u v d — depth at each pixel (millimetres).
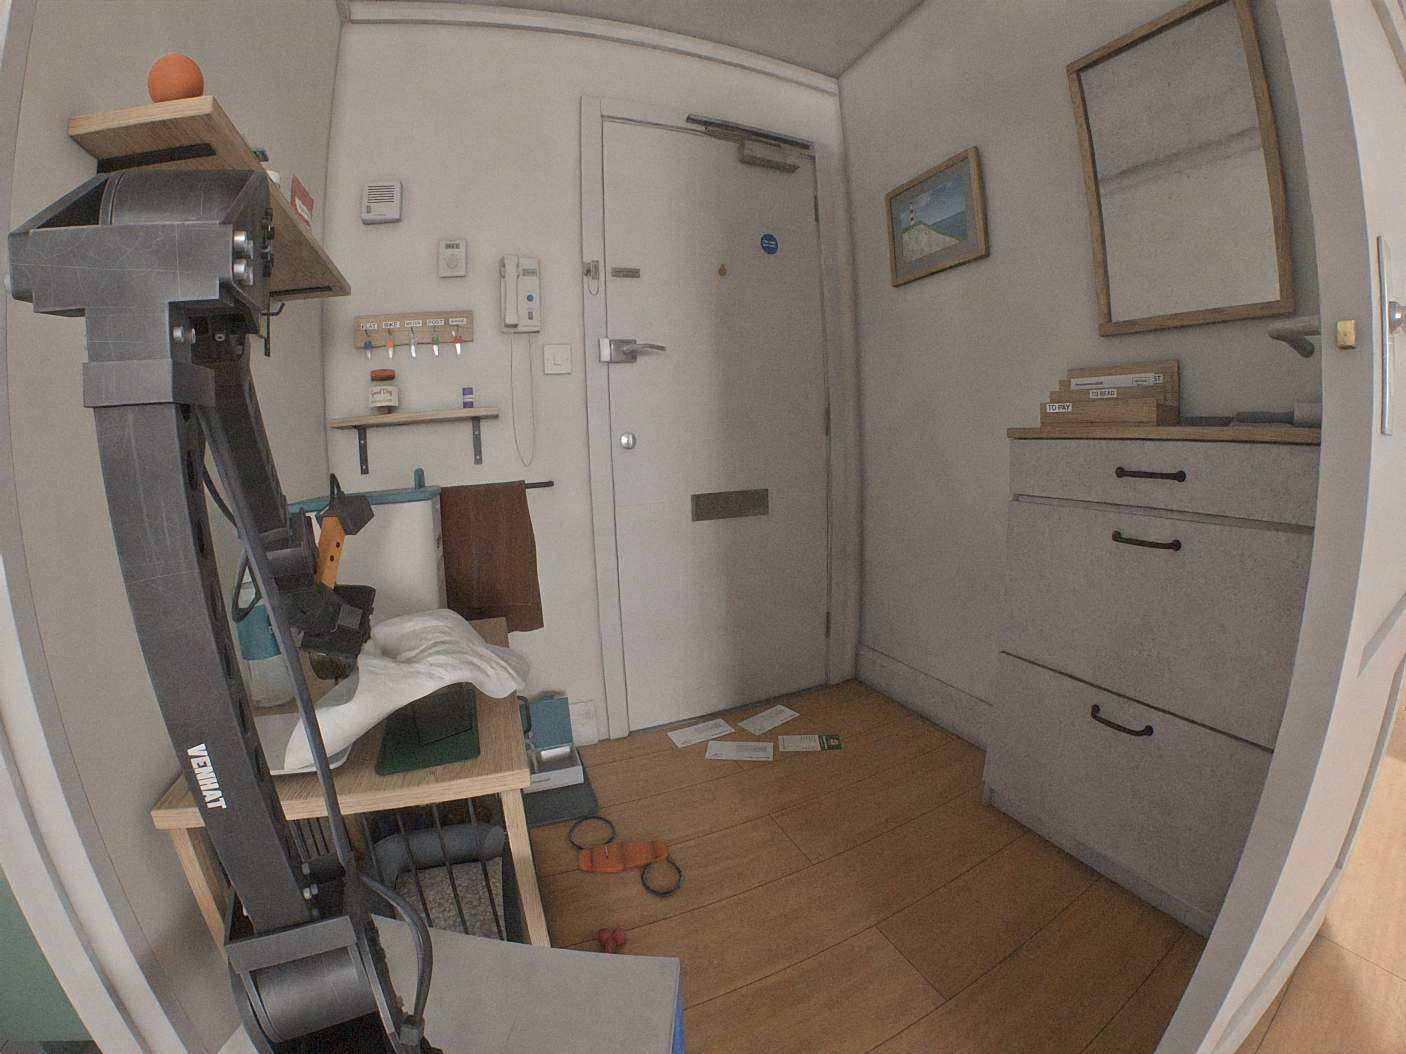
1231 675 678
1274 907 299
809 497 1987
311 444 1226
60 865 308
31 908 292
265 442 353
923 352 1680
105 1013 315
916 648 1843
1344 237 222
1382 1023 388
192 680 168
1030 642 1112
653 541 1780
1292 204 615
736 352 1811
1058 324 1194
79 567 382
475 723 690
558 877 1136
